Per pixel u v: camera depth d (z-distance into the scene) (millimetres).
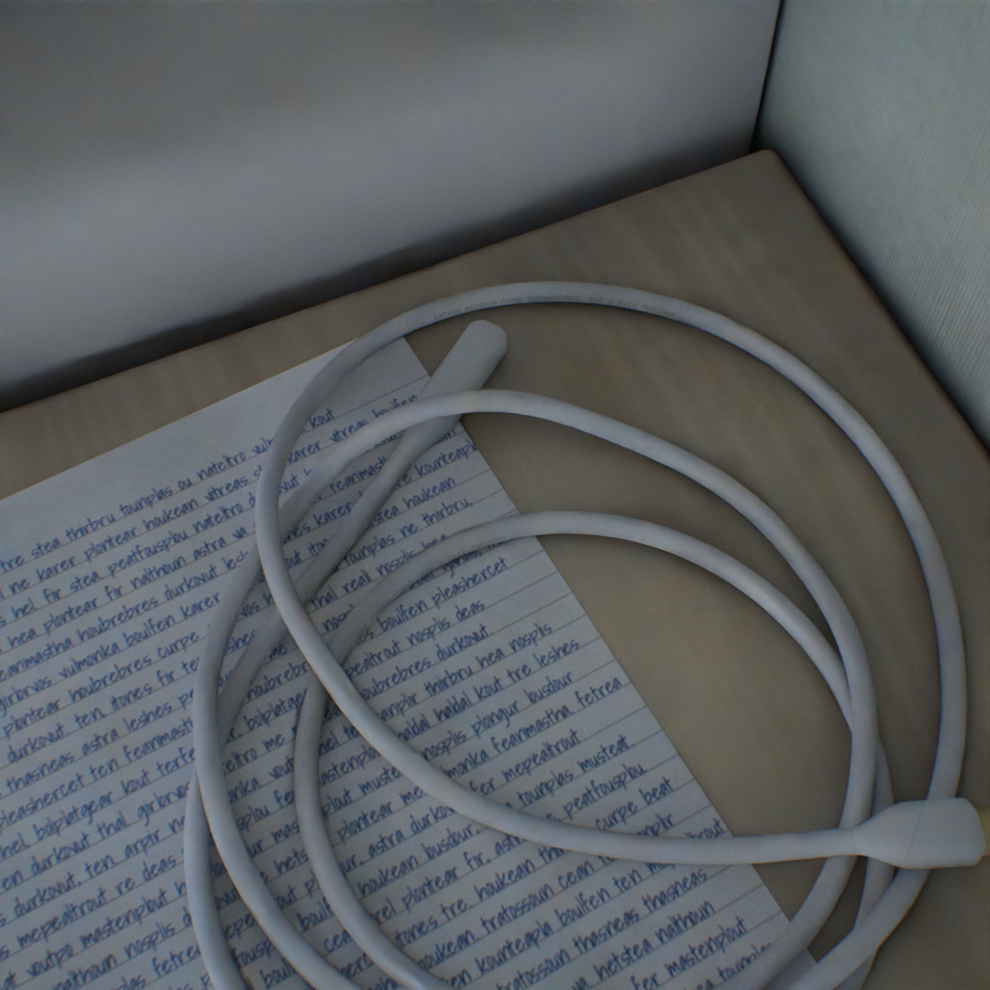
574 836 342
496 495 394
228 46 353
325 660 358
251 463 400
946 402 408
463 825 350
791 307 425
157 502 395
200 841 343
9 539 390
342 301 428
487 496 394
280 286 433
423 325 420
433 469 399
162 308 419
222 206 396
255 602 380
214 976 328
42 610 379
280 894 342
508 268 433
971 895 341
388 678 368
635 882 342
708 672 368
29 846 349
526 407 394
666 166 461
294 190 402
